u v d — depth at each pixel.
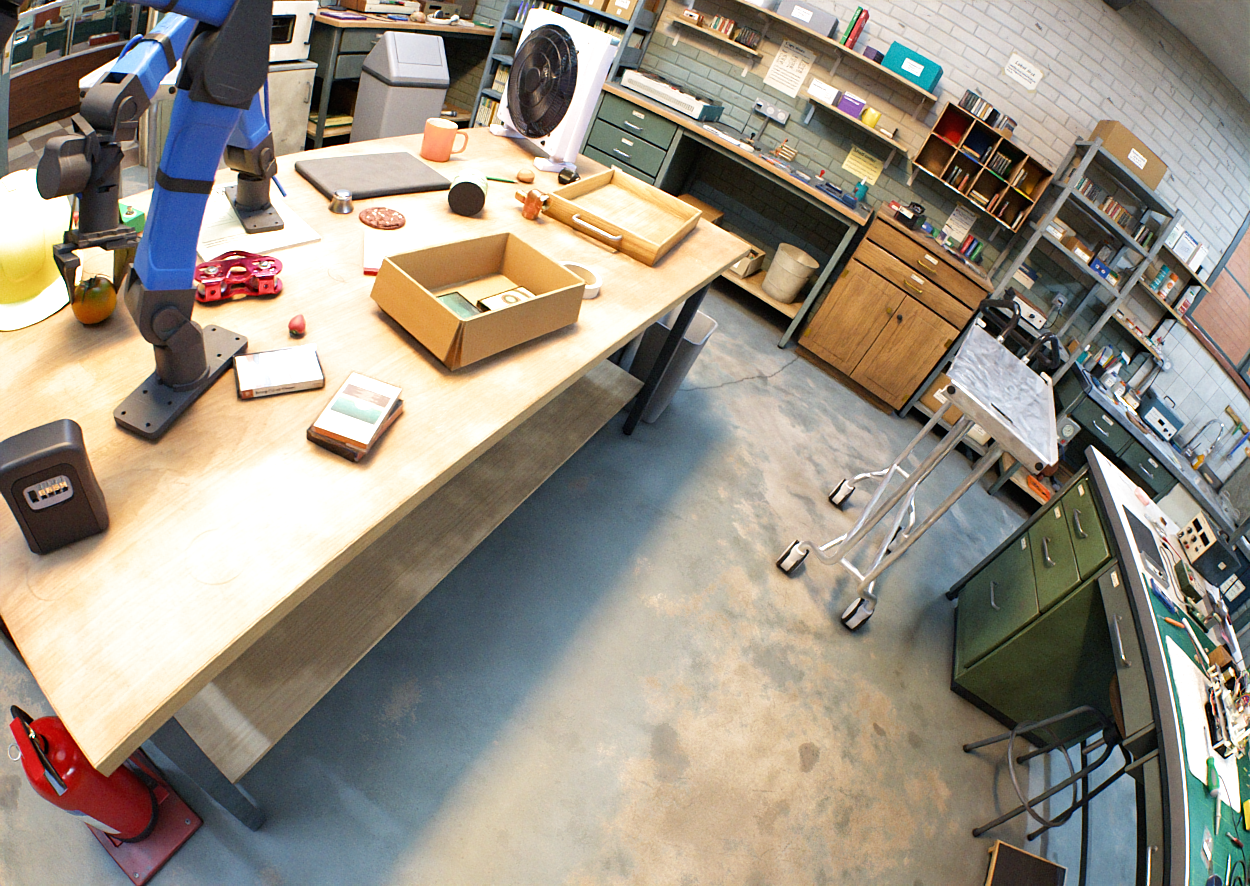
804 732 1.486
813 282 3.422
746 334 3.086
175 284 0.470
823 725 1.523
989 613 1.757
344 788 0.995
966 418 1.270
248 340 0.671
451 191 1.081
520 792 1.131
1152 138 2.031
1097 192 2.204
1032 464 1.147
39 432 0.345
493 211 1.190
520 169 1.442
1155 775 0.742
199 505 0.495
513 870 1.004
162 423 0.518
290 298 0.758
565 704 1.321
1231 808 0.611
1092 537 1.422
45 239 0.511
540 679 1.344
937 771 1.521
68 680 0.326
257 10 0.342
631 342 2.102
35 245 0.493
